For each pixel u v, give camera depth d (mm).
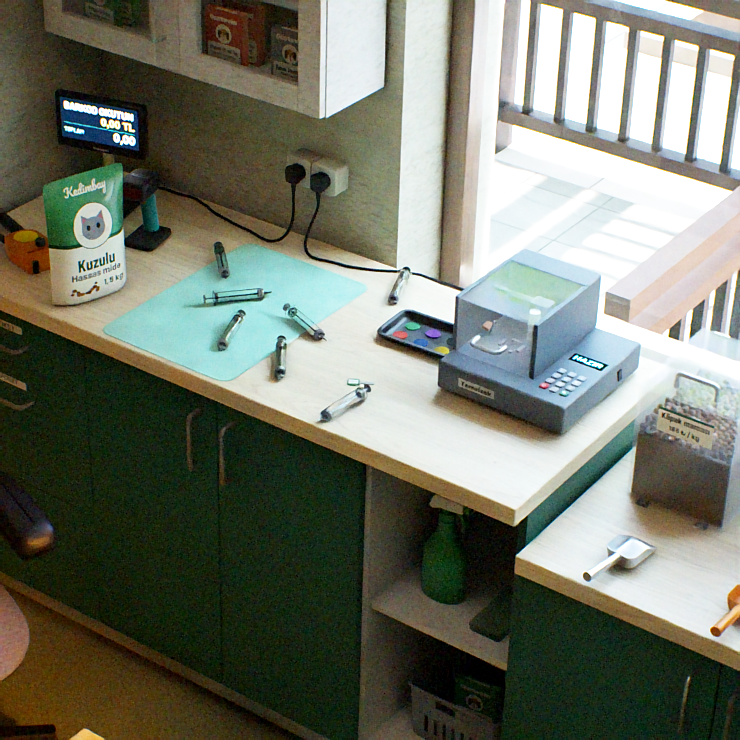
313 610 3873
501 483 3451
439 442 3558
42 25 4232
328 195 4193
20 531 3720
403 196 4089
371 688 3942
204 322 3905
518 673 3603
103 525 4164
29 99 4276
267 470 3773
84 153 4493
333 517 3719
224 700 4271
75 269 3899
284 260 4139
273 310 3954
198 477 3906
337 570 3778
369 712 3971
